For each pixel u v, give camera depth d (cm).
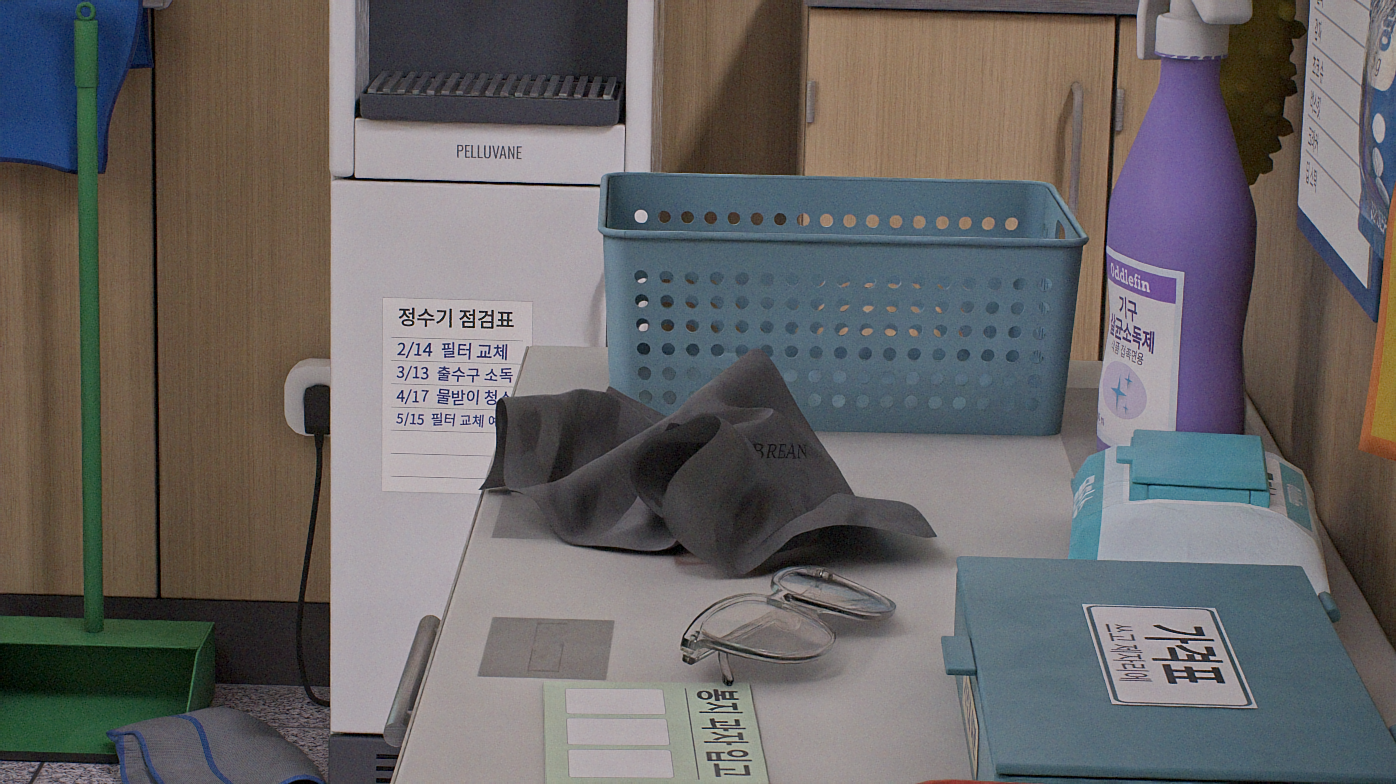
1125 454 150.9
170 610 410.2
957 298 175.9
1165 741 118.0
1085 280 347.9
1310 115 157.5
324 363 400.6
